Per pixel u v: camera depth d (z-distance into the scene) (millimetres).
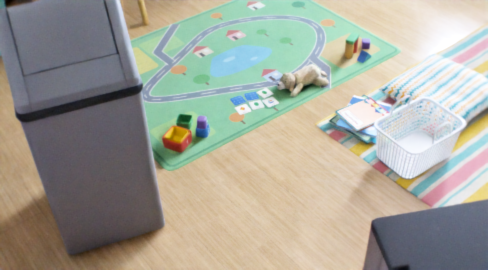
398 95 2519
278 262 1948
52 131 1638
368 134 2372
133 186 1880
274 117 2516
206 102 2605
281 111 2544
